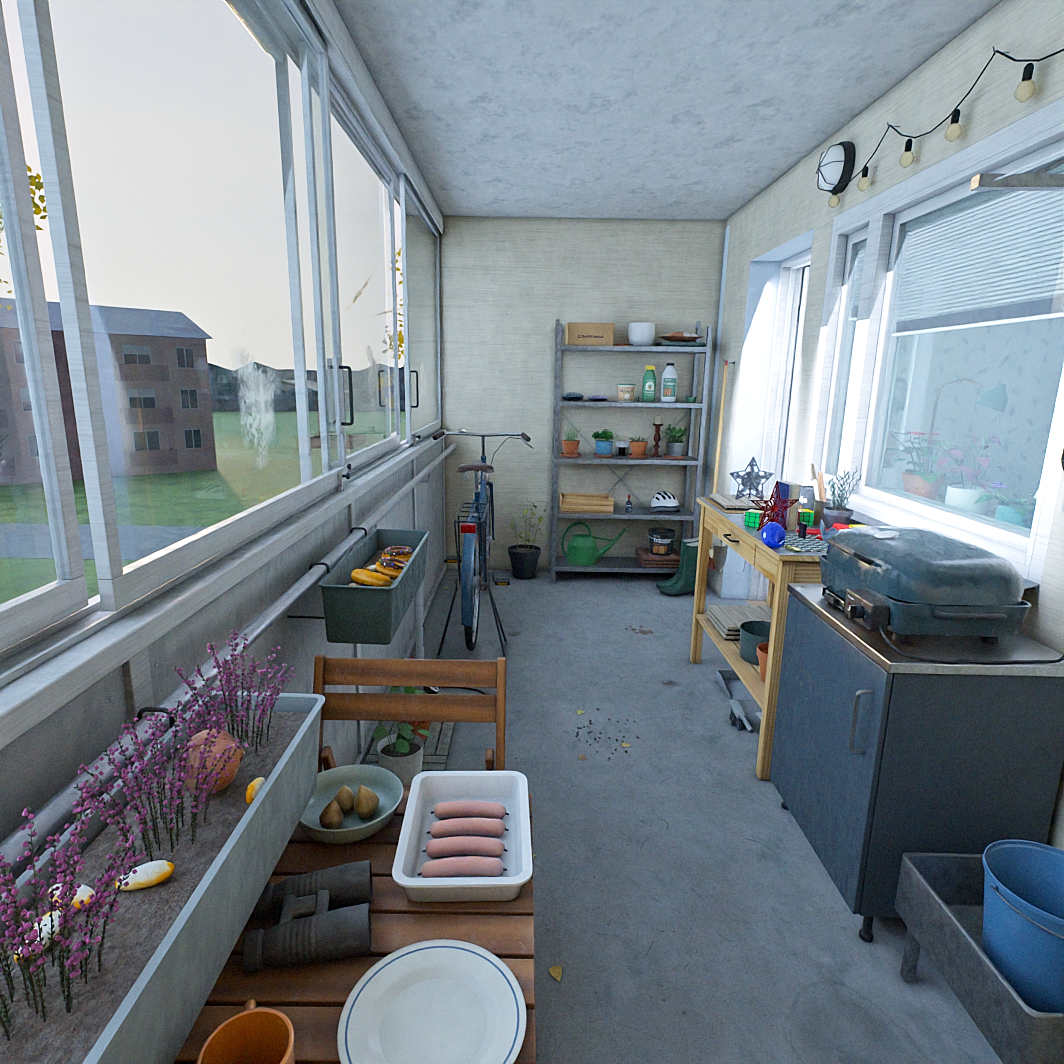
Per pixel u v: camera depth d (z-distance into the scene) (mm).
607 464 4842
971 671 1550
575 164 3374
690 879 1947
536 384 4737
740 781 2425
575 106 2661
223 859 687
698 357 4650
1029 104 1797
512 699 3010
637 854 2044
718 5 1940
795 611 2089
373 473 2574
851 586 1834
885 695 1577
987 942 1440
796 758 2067
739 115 2730
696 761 2546
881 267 2555
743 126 2846
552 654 3507
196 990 666
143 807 751
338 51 2016
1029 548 1760
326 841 986
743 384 4148
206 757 762
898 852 1669
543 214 4407
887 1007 1566
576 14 1996
